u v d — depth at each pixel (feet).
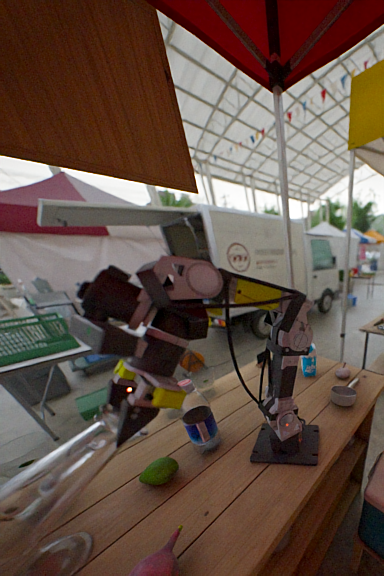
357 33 2.052
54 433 5.487
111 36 1.525
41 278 11.206
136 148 1.778
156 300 0.796
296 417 1.573
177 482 1.545
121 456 1.772
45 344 5.500
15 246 10.259
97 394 6.823
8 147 1.323
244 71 2.361
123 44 1.578
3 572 1.123
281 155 2.900
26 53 1.292
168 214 7.318
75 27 1.401
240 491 1.467
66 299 11.366
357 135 4.014
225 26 2.119
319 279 14.523
